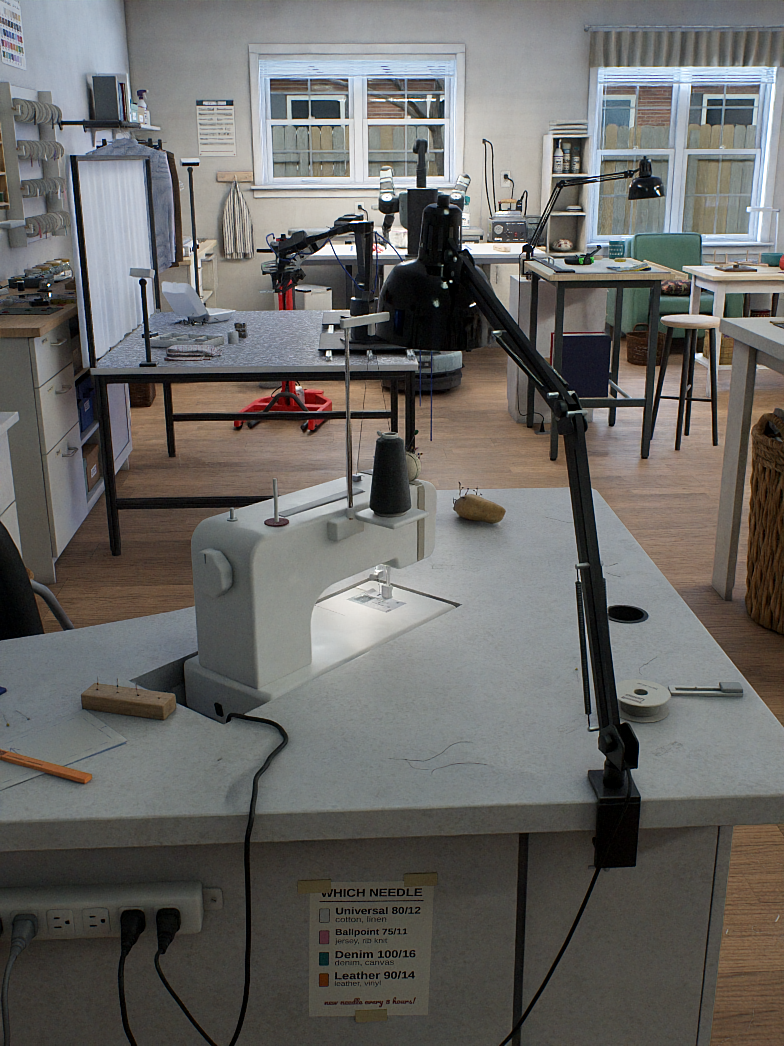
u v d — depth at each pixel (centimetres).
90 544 428.0
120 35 789.4
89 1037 137.9
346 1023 139.4
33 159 520.1
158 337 440.0
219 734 138.5
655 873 137.0
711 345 552.4
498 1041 141.6
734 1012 193.5
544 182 848.3
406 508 154.4
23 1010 136.1
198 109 831.7
